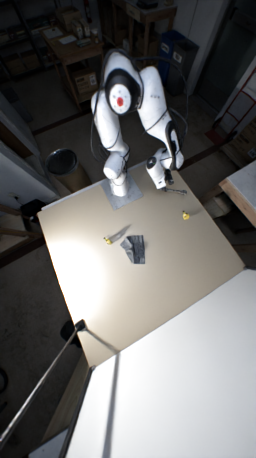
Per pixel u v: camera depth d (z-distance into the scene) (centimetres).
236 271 83.6
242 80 176.8
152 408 39.2
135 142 222.9
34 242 173.3
